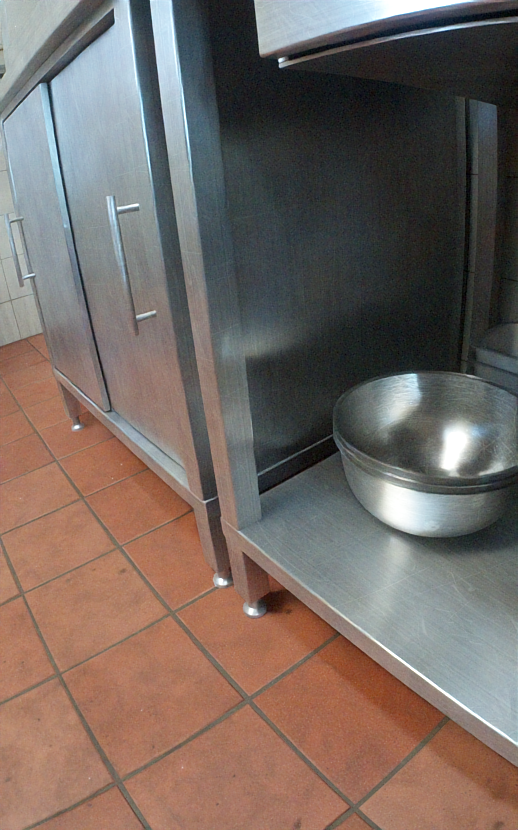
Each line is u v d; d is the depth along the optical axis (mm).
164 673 642
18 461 1202
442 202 788
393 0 195
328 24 233
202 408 623
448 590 493
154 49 416
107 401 949
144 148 458
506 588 481
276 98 523
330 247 662
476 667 403
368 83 596
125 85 441
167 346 585
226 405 534
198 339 514
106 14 419
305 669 632
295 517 633
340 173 626
